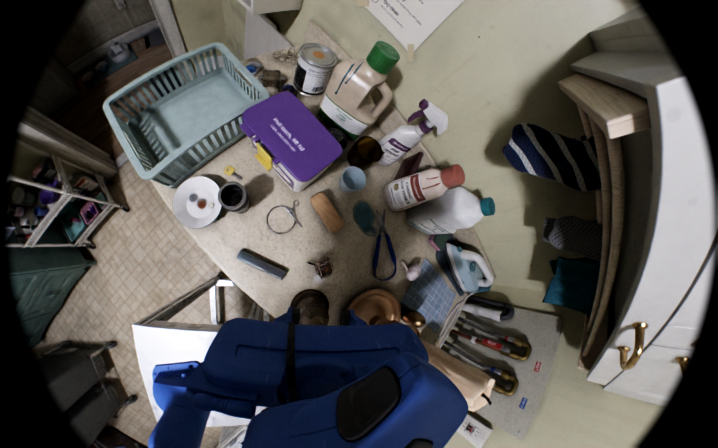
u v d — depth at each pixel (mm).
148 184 762
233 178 340
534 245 435
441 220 436
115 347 490
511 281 611
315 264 384
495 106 291
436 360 223
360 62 280
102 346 403
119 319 554
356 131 440
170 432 122
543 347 358
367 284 471
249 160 359
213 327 378
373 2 254
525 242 456
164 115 254
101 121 522
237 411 64
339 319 423
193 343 320
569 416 169
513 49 188
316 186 432
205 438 628
